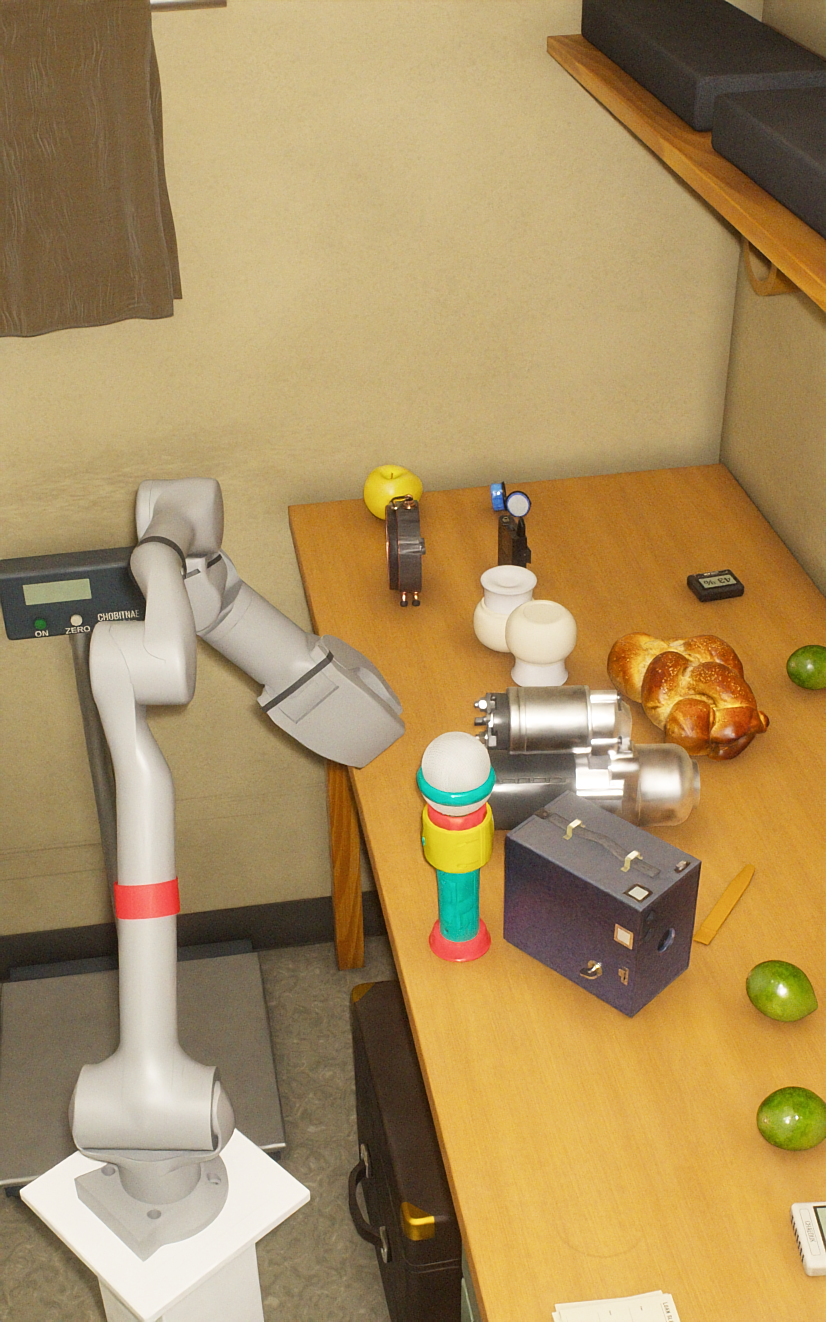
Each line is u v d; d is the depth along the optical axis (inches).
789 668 71.82
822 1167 50.69
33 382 83.49
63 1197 51.57
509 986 57.82
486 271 83.79
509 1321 46.54
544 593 80.07
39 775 97.51
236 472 88.14
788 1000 54.75
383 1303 85.20
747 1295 46.95
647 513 86.52
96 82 72.15
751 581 80.39
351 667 59.30
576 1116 52.79
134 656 47.65
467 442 89.21
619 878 54.73
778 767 67.86
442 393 87.33
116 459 86.64
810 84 61.70
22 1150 91.42
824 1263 47.03
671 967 57.10
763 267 75.31
